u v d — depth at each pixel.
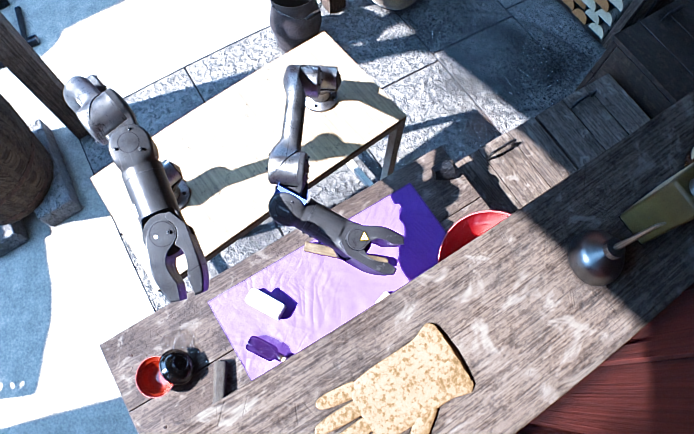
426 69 2.369
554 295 0.595
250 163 1.293
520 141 1.521
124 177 0.650
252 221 1.235
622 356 0.544
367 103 1.370
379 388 0.543
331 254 1.156
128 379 1.067
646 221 0.589
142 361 1.083
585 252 0.584
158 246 0.631
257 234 2.038
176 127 1.328
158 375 1.065
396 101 2.295
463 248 0.614
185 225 0.641
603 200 0.644
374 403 0.537
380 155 2.188
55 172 1.989
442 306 0.587
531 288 0.598
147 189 0.643
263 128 1.332
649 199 0.566
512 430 0.537
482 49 2.430
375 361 0.562
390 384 0.544
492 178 1.469
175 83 2.305
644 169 0.664
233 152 1.304
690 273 0.610
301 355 0.563
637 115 1.576
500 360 0.566
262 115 1.347
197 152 1.301
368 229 0.865
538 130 1.538
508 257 0.612
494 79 2.363
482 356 0.567
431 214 1.229
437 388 0.545
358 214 1.224
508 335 0.577
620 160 0.668
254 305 1.090
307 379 0.553
